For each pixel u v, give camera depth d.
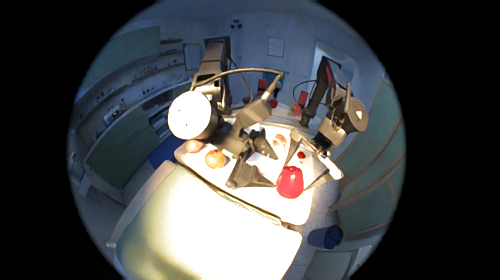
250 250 0.159
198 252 0.147
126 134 0.702
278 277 0.087
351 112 0.068
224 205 0.253
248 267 0.120
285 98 1.731
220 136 0.160
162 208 0.220
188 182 0.295
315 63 1.302
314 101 0.323
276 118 0.557
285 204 0.265
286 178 0.185
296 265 0.333
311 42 0.551
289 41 0.775
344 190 0.627
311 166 0.362
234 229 0.203
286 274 0.281
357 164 0.534
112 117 0.470
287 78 1.399
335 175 0.115
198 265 0.116
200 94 0.095
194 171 0.374
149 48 0.402
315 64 1.325
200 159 0.390
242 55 1.422
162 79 1.128
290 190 0.174
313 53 0.707
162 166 0.360
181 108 0.097
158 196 0.248
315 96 0.317
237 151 0.165
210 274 0.098
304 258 0.367
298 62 1.031
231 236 0.189
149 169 1.079
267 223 0.213
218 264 0.126
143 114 0.859
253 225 0.210
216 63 0.150
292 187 0.173
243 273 0.106
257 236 0.187
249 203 0.290
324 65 0.159
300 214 0.233
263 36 0.901
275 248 0.168
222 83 0.169
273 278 0.088
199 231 0.193
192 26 0.674
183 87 1.255
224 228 0.204
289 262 0.124
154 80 0.998
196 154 0.408
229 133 0.161
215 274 0.100
